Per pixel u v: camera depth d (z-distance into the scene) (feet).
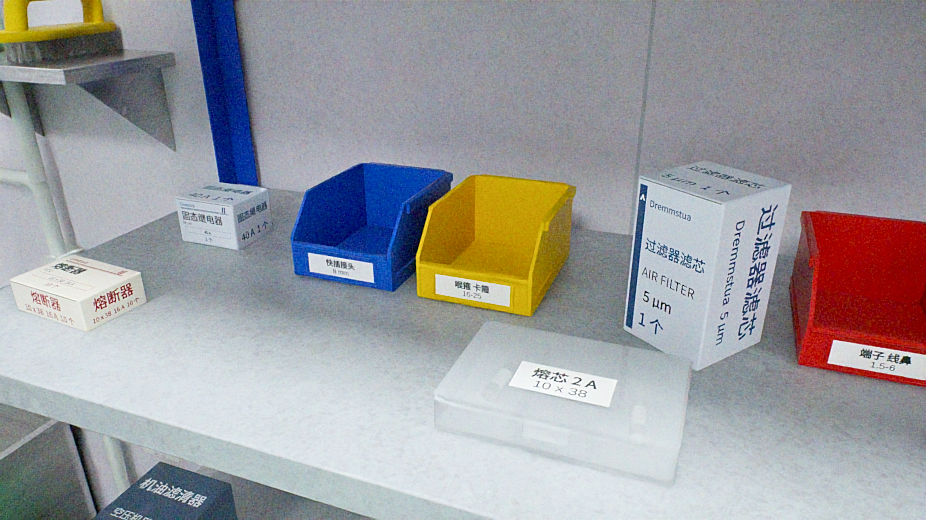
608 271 2.128
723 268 1.514
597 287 2.025
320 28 2.609
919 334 1.735
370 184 2.416
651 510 1.205
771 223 1.562
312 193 2.124
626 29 2.201
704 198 1.472
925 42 1.919
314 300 1.959
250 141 2.891
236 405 1.498
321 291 2.012
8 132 3.504
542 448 1.359
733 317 1.611
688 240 1.536
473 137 2.547
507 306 1.867
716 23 2.097
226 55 2.767
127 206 3.387
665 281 1.624
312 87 2.724
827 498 1.229
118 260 2.231
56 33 2.625
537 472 1.296
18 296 1.885
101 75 2.589
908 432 1.398
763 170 2.211
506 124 2.478
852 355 1.567
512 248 2.269
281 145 2.891
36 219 3.691
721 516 1.191
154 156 3.188
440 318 1.856
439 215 2.012
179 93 2.988
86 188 3.448
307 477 1.342
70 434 4.188
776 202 1.543
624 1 2.170
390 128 2.663
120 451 4.098
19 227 3.774
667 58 2.188
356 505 1.319
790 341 1.733
